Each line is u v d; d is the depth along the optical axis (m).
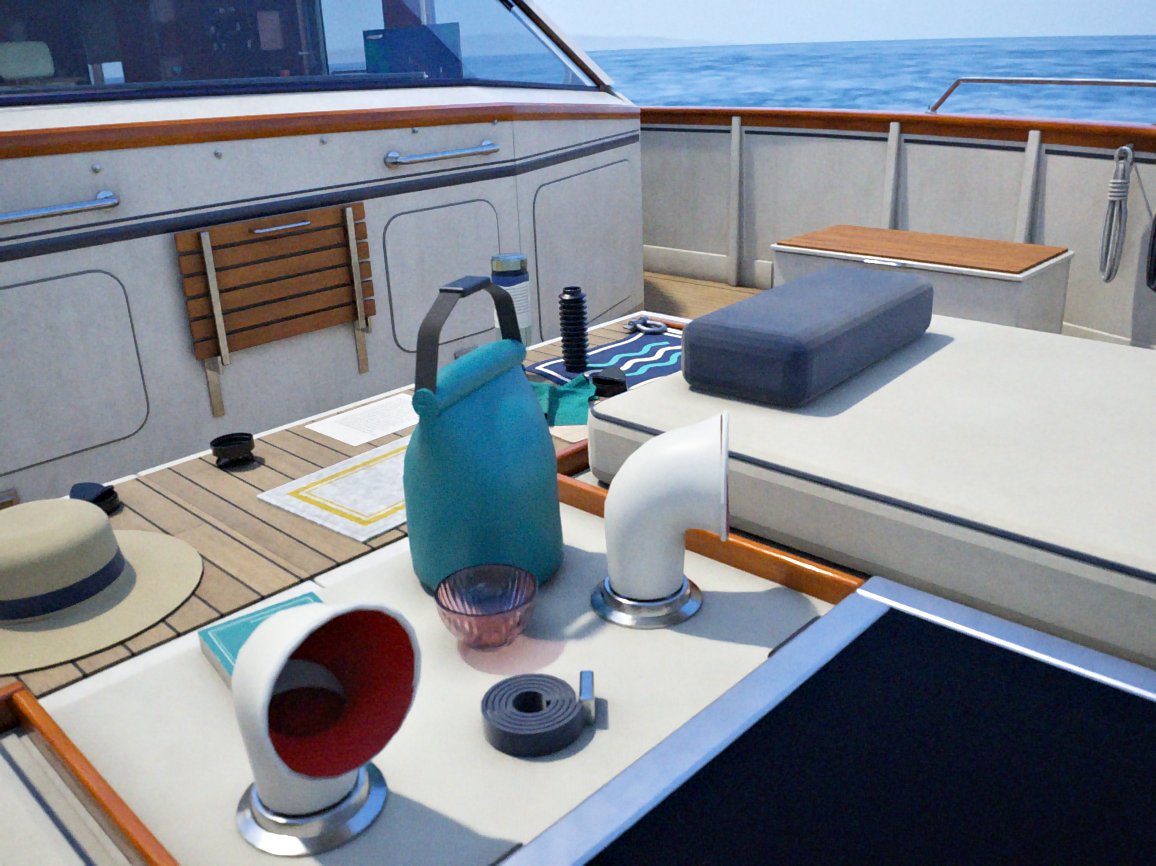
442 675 0.985
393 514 1.329
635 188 4.216
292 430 1.659
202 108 2.527
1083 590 0.936
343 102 2.810
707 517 0.998
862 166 4.367
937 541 1.033
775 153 4.731
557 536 1.138
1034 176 3.666
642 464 1.018
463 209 3.095
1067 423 1.219
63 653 1.034
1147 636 0.904
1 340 2.211
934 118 3.985
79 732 0.917
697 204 5.153
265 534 1.297
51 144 2.193
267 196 2.613
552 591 1.131
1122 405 1.270
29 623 1.071
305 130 2.643
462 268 3.145
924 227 4.179
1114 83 3.426
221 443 1.547
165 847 0.776
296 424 1.700
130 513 1.375
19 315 2.228
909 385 1.377
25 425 2.290
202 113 2.501
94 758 0.881
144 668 1.023
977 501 1.027
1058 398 1.304
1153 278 3.269
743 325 1.329
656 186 5.306
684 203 5.209
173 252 2.464
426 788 0.832
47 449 2.340
